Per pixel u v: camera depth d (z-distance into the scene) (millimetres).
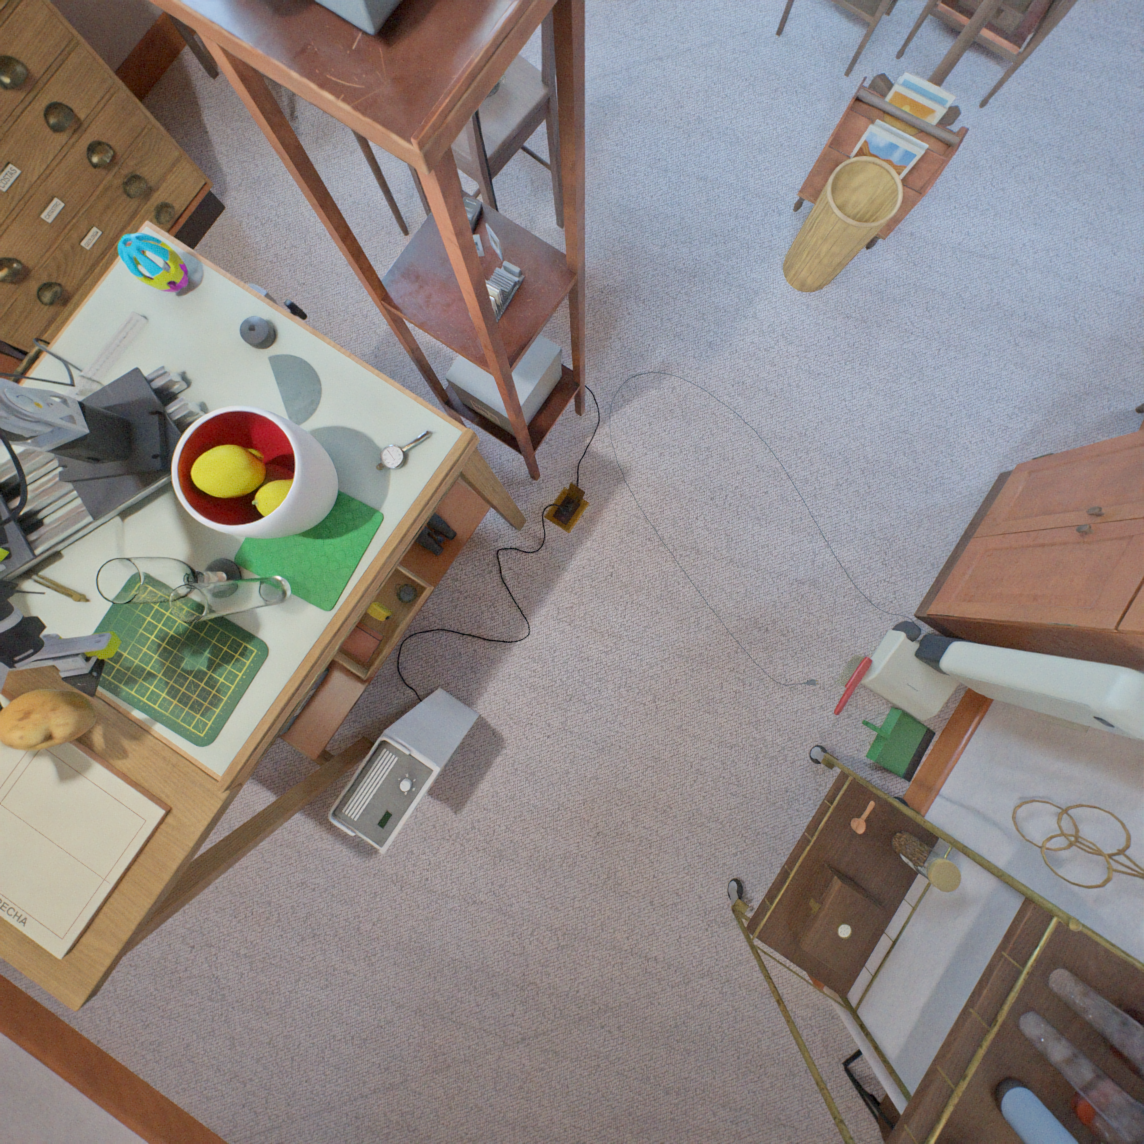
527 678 1535
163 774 640
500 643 1544
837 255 1429
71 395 666
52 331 1409
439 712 1342
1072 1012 763
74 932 614
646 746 1519
